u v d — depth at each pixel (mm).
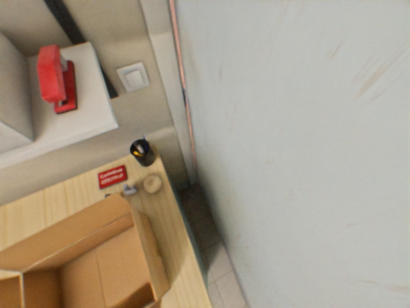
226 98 351
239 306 1303
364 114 132
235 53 265
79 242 558
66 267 645
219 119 436
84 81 404
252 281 778
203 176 1163
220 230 1302
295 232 280
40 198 757
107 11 444
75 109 368
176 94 712
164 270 616
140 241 440
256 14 199
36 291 540
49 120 360
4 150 327
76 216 476
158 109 750
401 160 121
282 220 306
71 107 363
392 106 116
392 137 121
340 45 131
